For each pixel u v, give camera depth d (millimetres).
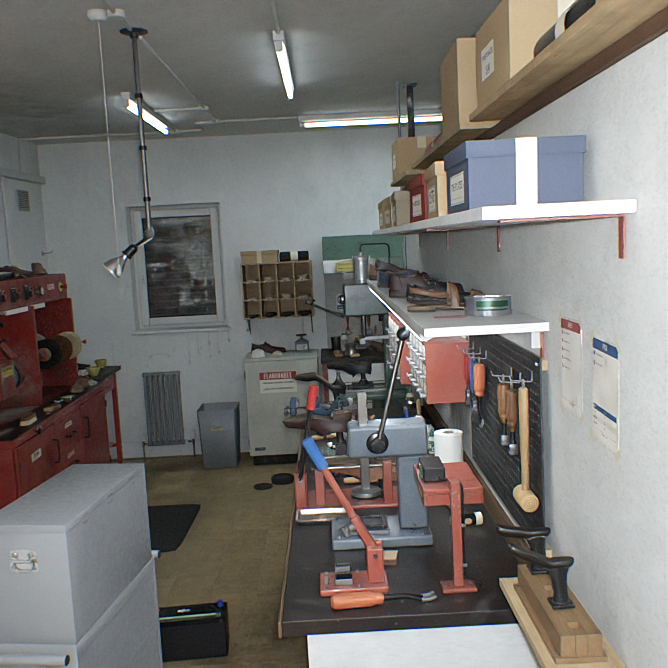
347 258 6396
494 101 1930
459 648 2037
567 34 1342
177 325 7075
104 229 6843
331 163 6805
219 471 6546
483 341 2619
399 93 4823
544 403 1988
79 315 6927
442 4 3259
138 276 7019
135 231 6951
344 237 6598
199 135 6678
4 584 2214
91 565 2322
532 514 2079
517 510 2253
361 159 6805
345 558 2379
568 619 1572
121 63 3994
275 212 6847
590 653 1512
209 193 6820
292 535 2589
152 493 6044
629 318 1398
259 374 6530
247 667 3479
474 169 1520
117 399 6897
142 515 2728
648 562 1369
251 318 6620
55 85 4431
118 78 4335
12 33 3362
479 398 2589
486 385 2607
